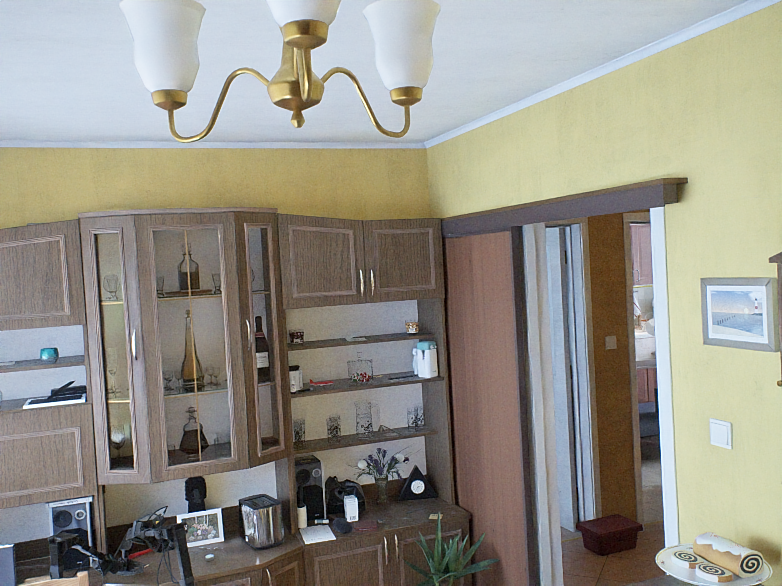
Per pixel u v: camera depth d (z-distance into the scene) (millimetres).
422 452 4334
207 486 3917
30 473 3306
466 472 3939
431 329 4136
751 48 2150
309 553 3595
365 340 3950
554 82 2972
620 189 2573
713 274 2334
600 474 4773
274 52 2344
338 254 3771
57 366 3363
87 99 2833
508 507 3531
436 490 4220
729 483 2332
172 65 1092
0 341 3575
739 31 2186
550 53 2539
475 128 3744
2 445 3267
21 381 3608
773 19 2077
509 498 3516
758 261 2172
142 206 3796
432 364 4026
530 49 2475
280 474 3908
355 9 1992
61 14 1920
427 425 4281
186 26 1101
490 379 3615
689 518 2507
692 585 2248
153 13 1076
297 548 3551
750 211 2187
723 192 2276
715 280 2301
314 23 831
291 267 3684
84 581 2513
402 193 4279
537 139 3219
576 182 2974
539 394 3382
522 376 3339
